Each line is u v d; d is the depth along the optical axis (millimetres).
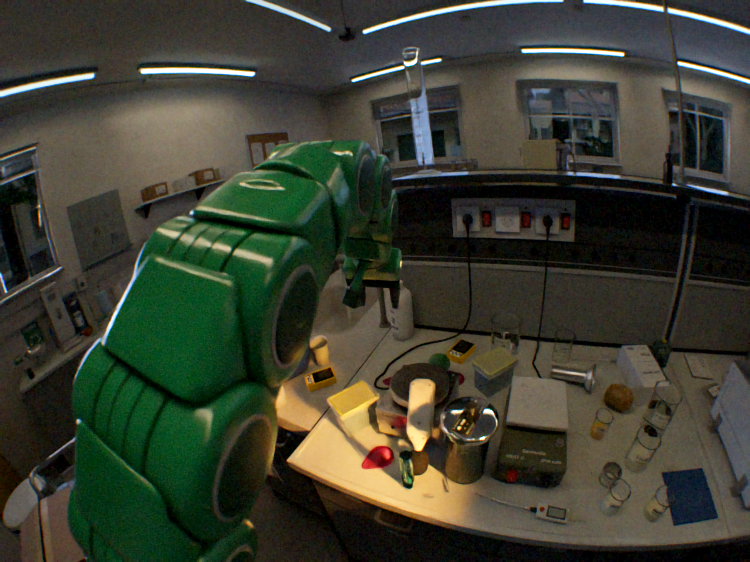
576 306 920
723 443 355
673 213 613
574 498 482
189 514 86
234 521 118
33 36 578
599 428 576
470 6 1345
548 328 1006
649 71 2336
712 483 307
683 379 621
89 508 83
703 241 570
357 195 243
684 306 680
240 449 114
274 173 184
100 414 95
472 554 610
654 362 658
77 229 1888
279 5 1173
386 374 1040
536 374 884
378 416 772
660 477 413
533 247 925
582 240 828
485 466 638
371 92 4669
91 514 83
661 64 2083
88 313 2072
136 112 2225
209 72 2414
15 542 563
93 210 2017
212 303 118
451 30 2541
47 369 1339
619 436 571
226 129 3366
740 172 1936
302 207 168
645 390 599
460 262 1080
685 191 509
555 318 978
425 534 655
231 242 139
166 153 2681
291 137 4485
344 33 1739
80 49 1010
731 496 246
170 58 1869
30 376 1218
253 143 3803
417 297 1230
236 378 121
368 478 672
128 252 2418
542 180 748
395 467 691
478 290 1091
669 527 302
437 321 1230
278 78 3482
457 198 986
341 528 906
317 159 209
